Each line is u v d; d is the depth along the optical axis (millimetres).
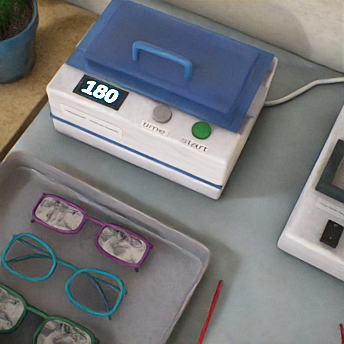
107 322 564
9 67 772
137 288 583
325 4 673
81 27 868
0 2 655
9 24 749
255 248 615
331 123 703
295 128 696
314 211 590
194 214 631
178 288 585
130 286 584
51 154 661
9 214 617
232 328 570
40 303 570
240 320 575
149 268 594
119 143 626
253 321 575
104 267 592
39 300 571
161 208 633
